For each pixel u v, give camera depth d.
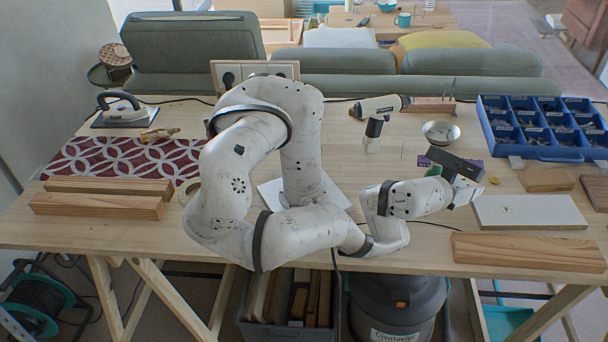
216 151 0.629
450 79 1.450
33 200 1.023
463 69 1.489
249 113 0.742
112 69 2.144
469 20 3.898
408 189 0.756
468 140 1.202
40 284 1.535
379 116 1.047
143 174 1.148
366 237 0.741
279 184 1.065
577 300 0.969
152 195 1.046
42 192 1.045
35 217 1.039
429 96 1.434
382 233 0.805
